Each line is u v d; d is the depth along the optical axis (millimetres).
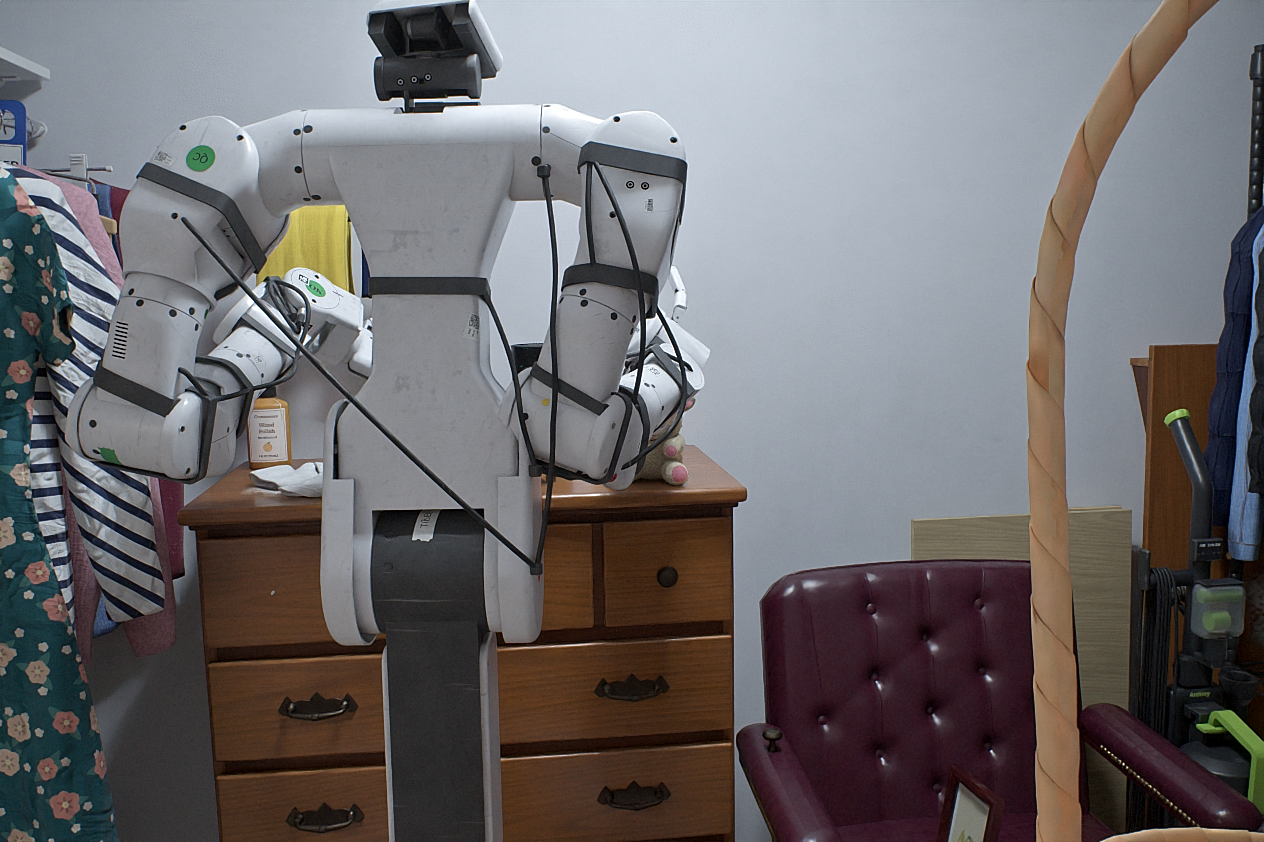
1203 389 2119
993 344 2139
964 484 2169
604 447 1124
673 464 1664
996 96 2077
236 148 1129
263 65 1914
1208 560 1931
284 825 1646
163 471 1135
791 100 2032
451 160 1152
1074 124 2102
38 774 1325
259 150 1151
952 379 2138
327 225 1817
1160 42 151
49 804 1324
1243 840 187
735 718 2174
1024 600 1901
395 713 1171
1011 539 2130
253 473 1719
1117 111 158
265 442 1870
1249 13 2116
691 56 2000
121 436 1113
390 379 1155
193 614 2020
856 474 2139
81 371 1386
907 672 1869
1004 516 2125
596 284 1124
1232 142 2146
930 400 2138
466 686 1168
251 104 1919
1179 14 148
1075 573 2152
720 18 1997
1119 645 2175
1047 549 174
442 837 1181
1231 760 1856
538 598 1198
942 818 1632
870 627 1878
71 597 1423
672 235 1237
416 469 1157
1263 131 2013
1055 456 173
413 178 1153
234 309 1364
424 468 1066
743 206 2046
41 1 1856
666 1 1982
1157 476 2128
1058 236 167
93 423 1116
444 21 1204
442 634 1163
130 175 1910
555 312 1133
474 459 1156
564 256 2018
